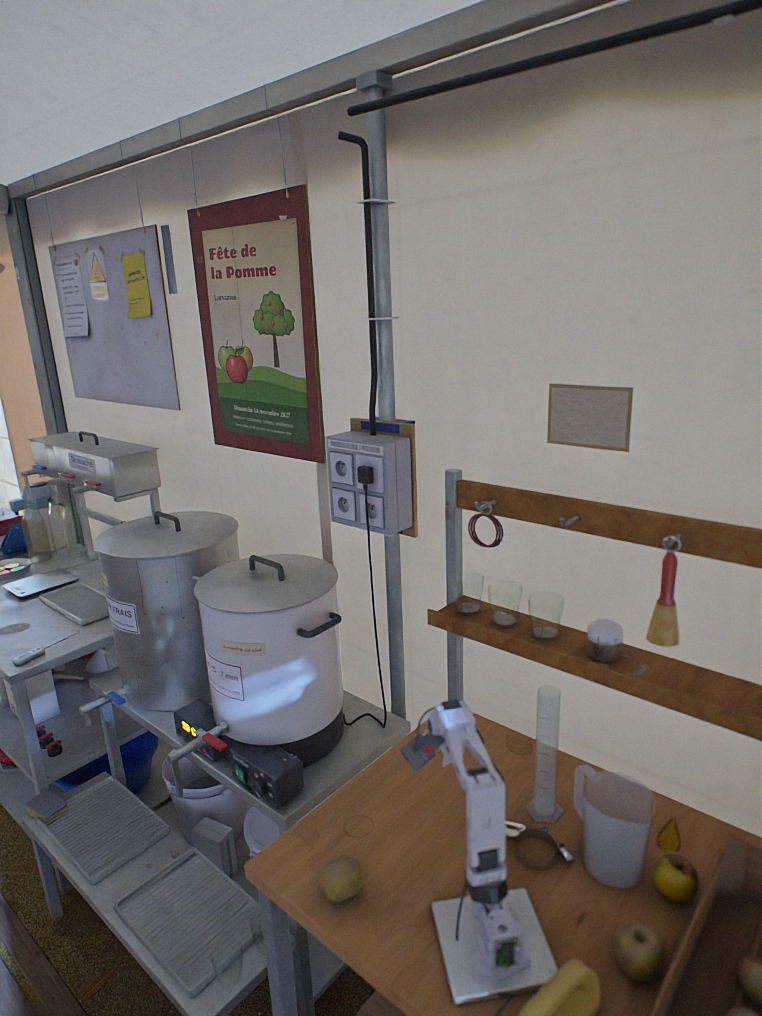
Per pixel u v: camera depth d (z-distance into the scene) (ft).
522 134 4.130
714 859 3.658
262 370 6.272
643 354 3.981
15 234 8.770
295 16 4.353
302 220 5.454
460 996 2.948
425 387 5.133
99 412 8.878
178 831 7.076
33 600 7.645
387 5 4.114
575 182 3.991
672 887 3.330
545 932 3.275
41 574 8.259
